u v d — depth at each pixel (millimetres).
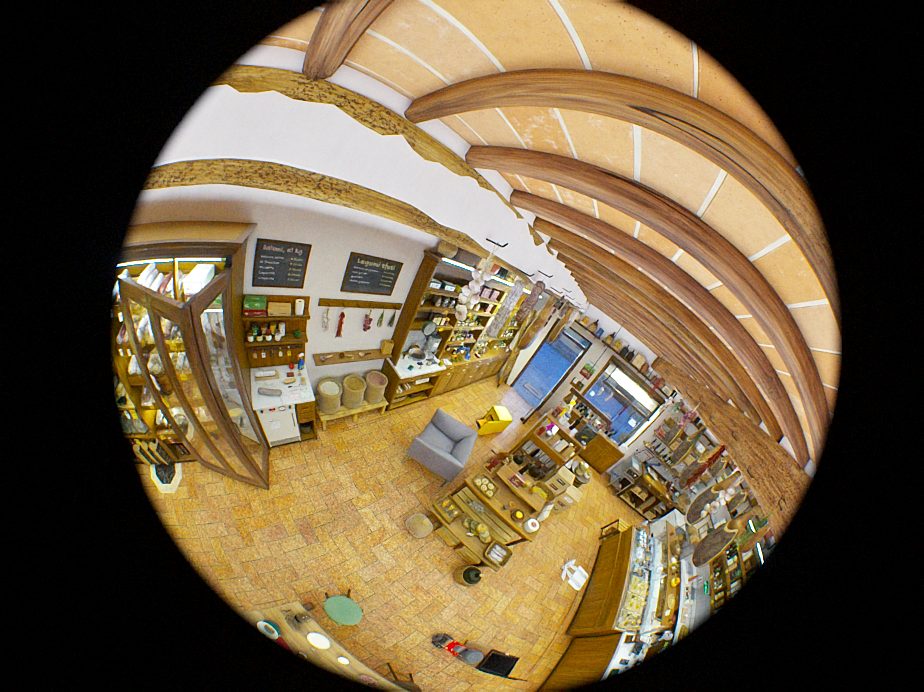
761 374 221
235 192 541
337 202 416
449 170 549
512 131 353
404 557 1323
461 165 555
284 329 1497
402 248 2113
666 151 145
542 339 5244
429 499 2166
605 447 3926
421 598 910
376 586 858
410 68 166
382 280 2164
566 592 1196
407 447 2737
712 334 543
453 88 217
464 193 650
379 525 1549
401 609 701
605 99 102
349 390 2306
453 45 98
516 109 258
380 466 2248
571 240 930
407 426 3076
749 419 481
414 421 3236
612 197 326
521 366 5611
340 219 1424
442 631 547
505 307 1281
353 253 1716
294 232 1171
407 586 999
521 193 762
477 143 489
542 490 2183
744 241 128
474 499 2257
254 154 148
